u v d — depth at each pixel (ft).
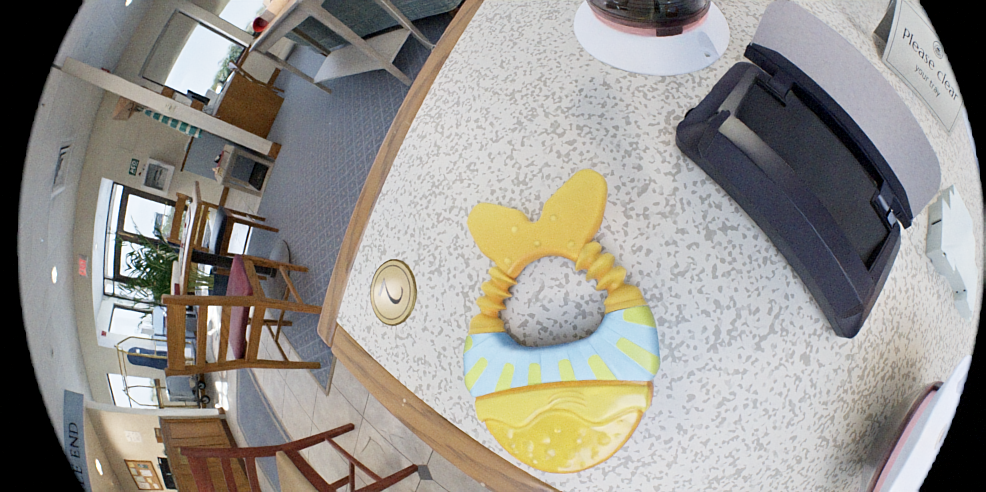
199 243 4.994
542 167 0.484
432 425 0.483
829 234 0.198
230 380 7.200
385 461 3.464
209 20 5.952
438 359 0.505
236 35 7.598
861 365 0.182
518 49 0.560
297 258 5.305
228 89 6.357
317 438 3.093
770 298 0.294
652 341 0.304
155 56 4.444
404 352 0.541
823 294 0.219
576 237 0.398
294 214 5.722
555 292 0.437
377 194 0.660
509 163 0.513
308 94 7.090
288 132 7.146
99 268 5.203
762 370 0.279
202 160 6.588
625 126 0.432
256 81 7.553
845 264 0.181
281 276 5.402
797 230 0.234
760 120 0.294
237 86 6.608
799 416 0.228
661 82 0.414
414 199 0.598
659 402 0.339
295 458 2.476
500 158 0.524
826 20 0.230
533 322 0.443
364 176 4.646
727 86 0.310
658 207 0.391
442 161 0.584
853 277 0.172
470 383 0.386
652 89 0.419
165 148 6.746
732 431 0.278
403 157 0.641
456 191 0.553
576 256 0.392
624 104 0.438
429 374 0.507
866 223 0.189
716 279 0.338
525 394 0.351
